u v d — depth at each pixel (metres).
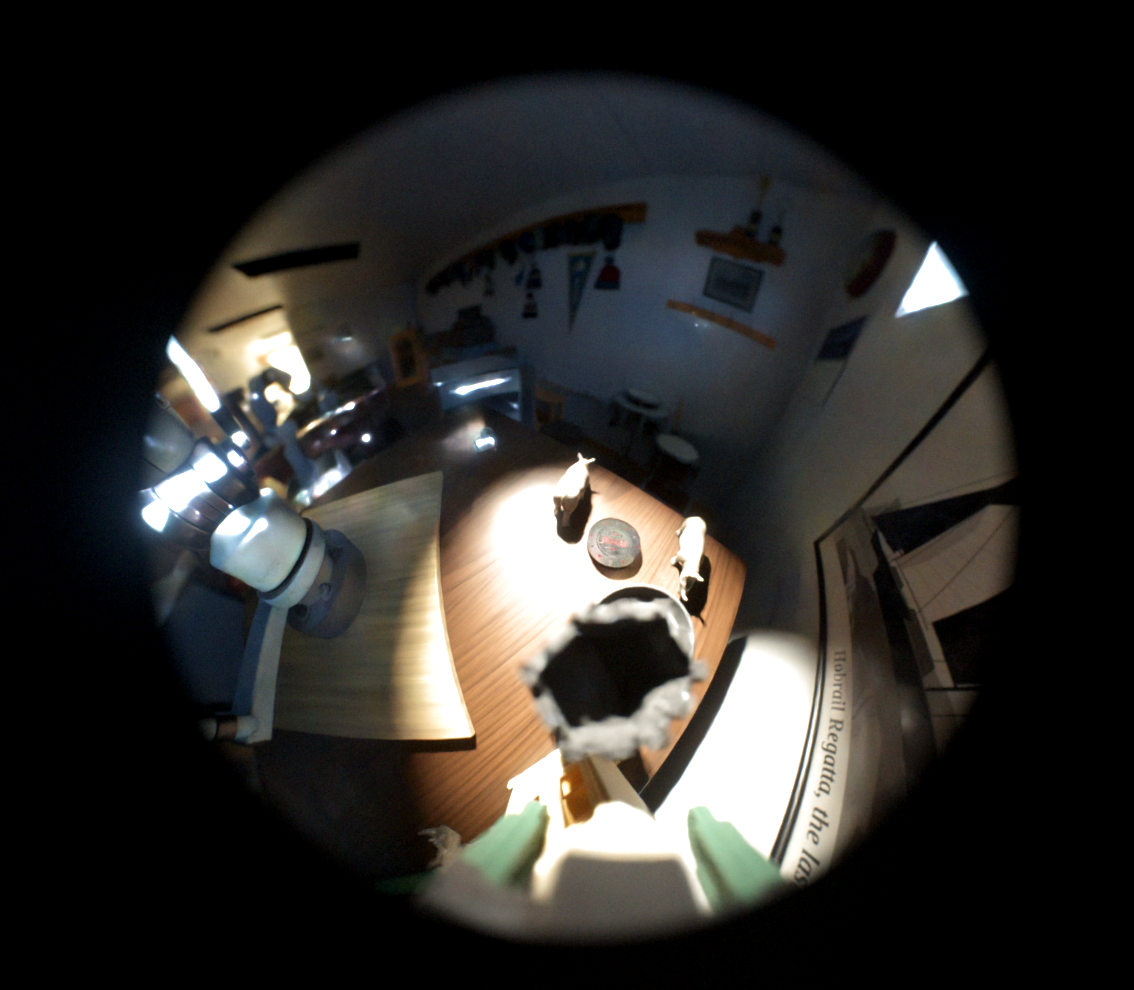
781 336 0.577
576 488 0.307
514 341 1.753
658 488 1.119
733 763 0.117
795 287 0.353
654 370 1.233
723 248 0.427
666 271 0.711
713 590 0.281
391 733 0.085
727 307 0.673
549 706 0.058
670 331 0.988
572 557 0.296
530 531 0.315
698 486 1.526
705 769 0.140
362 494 0.281
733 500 1.217
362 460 1.538
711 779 0.115
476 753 0.109
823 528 0.275
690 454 1.004
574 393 1.697
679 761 0.193
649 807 0.124
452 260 1.300
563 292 1.157
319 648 0.105
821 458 0.358
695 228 0.418
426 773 0.074
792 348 0.572
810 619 0.200
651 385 1.317
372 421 2.017
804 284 0.311
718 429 1.189
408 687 0.129
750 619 0.388
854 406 0.222
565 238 0.711
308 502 0.744
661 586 0.281
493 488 0.359
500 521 0.318
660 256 0.652
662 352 1.116
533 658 0.077
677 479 1.048
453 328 1.620
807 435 0.475
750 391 0.902
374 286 1.373
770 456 0.830
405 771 0.066
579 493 0.310
